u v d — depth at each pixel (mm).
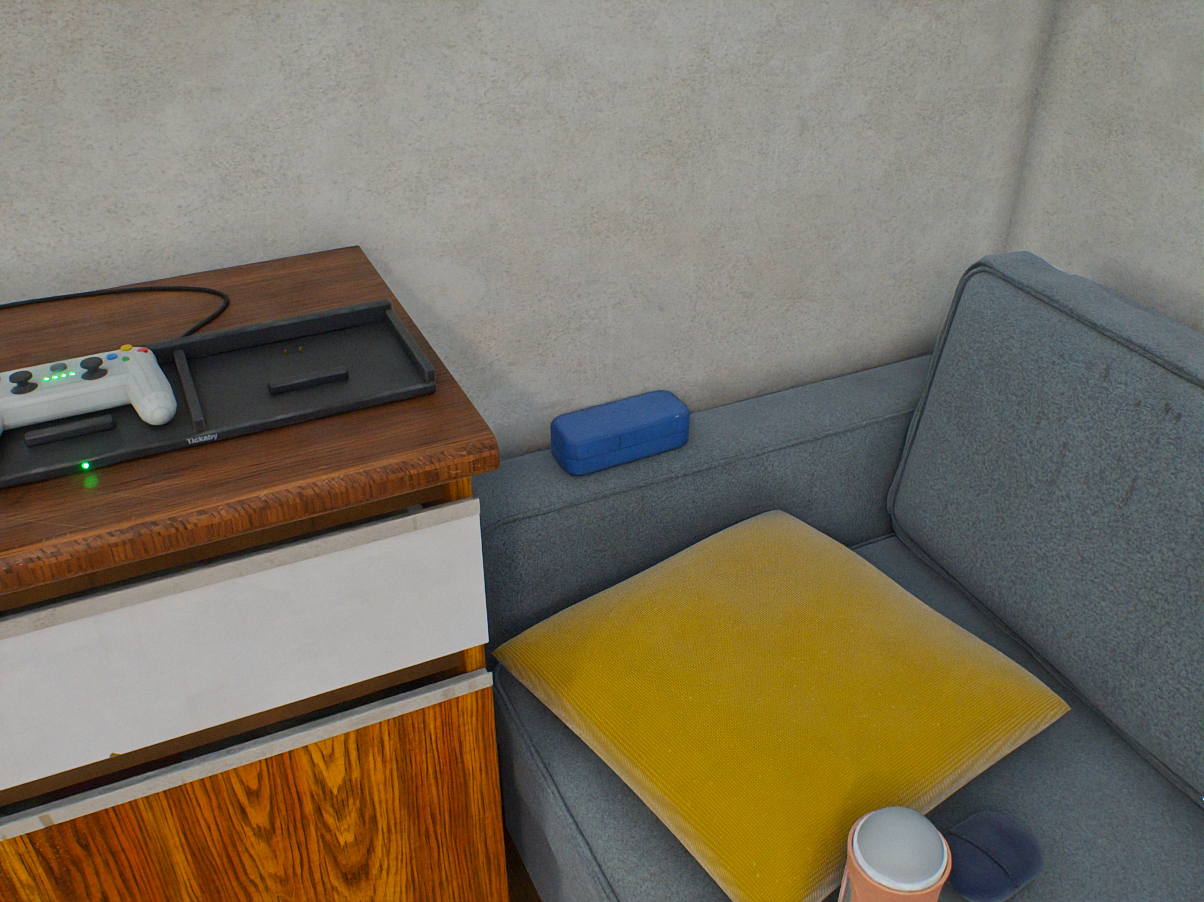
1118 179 1309
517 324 1231
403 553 818
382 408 813
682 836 949
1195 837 990
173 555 781
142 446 747
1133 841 985
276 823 904
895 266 1439
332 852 952
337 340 880
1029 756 1074
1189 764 996
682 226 1261
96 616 731
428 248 1137
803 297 1396
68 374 775
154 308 958
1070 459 1084
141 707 785
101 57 914
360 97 1027
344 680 856
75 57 905
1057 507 1106
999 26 1312
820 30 1207
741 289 1346
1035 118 1405
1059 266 1428
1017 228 1481
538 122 1119
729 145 1232
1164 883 950
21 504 708
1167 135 1232
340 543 786
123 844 843
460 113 1078
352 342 877
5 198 936
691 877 969
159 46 930
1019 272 1166
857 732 966
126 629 747
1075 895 942
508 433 1303
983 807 1022
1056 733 1100
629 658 1049
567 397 1314
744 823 905
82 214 971
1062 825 1002
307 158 1035
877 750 955
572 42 1091
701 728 970
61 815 800
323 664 839
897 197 1380
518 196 1152
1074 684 1116
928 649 1051
